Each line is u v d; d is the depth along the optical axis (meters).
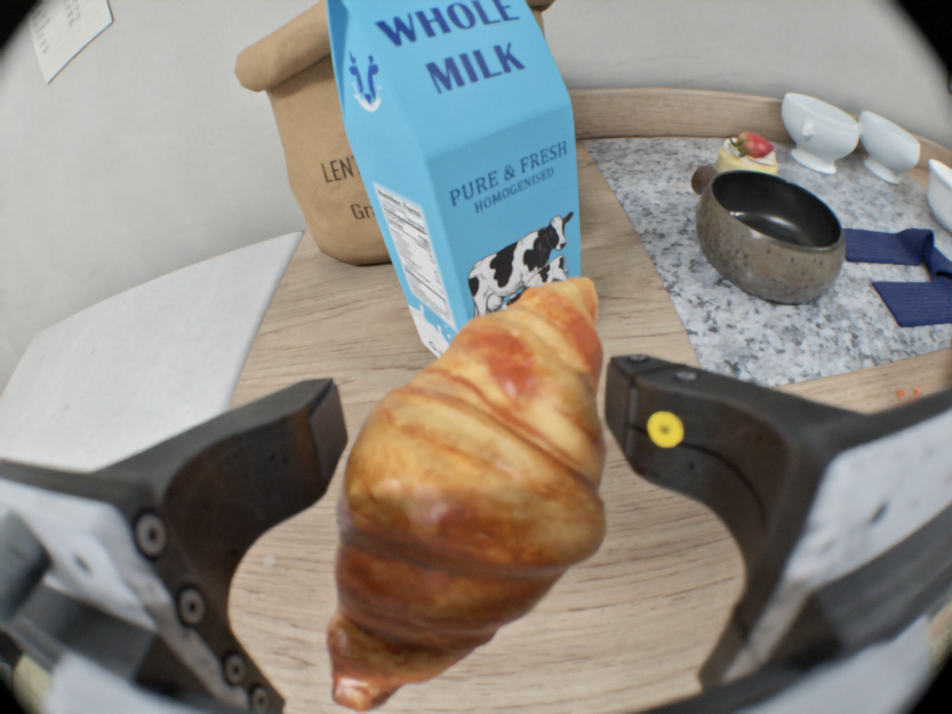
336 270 0.399
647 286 0.308
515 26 0.141
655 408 0.076
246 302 0.456
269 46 0.206
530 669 0.163
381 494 0.080
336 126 0.271
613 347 0.277
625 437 0.086
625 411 0.086
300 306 0.374
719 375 0.076
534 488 0.081
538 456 0.085
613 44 0.421
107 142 0.459
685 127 0.476
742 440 0.061
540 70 0.153
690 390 0.070
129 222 0.590
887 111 0.370
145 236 0.619
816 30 0.318
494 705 0.154
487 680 0.163
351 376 0.304
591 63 0.446
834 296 0.263
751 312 0.271
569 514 0.082
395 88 0.130
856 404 0.203
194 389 0.377
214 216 0.609
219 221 0.618
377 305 0.351
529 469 0.082
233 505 0.068
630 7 0.375
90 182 0.506
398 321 0.332
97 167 0.488
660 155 0.451
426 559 0.079
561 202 0.198
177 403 0.370
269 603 0.202
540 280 0.222
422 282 0.229
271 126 0.504
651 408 0.077
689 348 0.264
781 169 0.405
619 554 0.192
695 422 0.071
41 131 0.389
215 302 0.475
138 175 0.523
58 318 0.754
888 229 0.304
